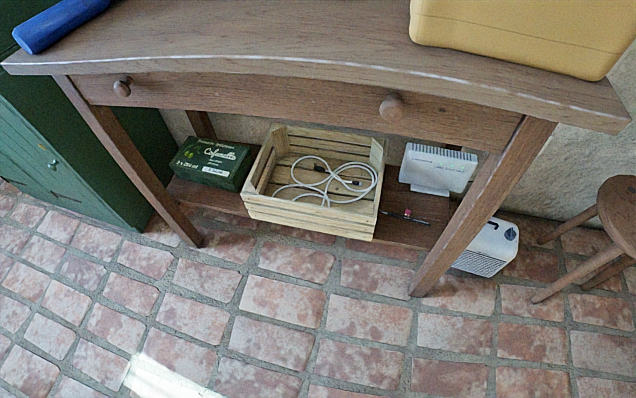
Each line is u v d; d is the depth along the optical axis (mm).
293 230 1177
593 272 975
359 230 775
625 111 259
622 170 808
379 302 1010
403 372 876
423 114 397
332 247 1133
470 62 307
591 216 785
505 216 1148
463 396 810
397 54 316
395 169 955
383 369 886
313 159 967
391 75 308
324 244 1141
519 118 352
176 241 1177
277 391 865
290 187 914
